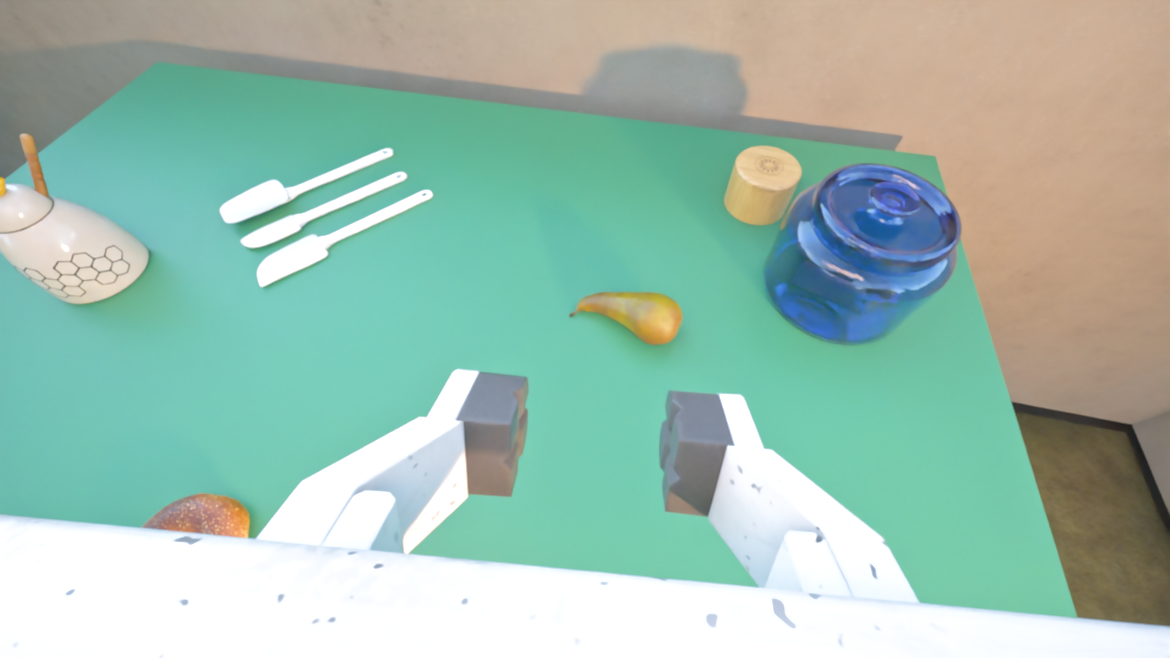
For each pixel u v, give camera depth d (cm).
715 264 63.5
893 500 47.0
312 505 6.0
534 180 72.6
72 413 51.9
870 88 76.5
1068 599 42.3
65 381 54.0
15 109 131.2
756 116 84.8
